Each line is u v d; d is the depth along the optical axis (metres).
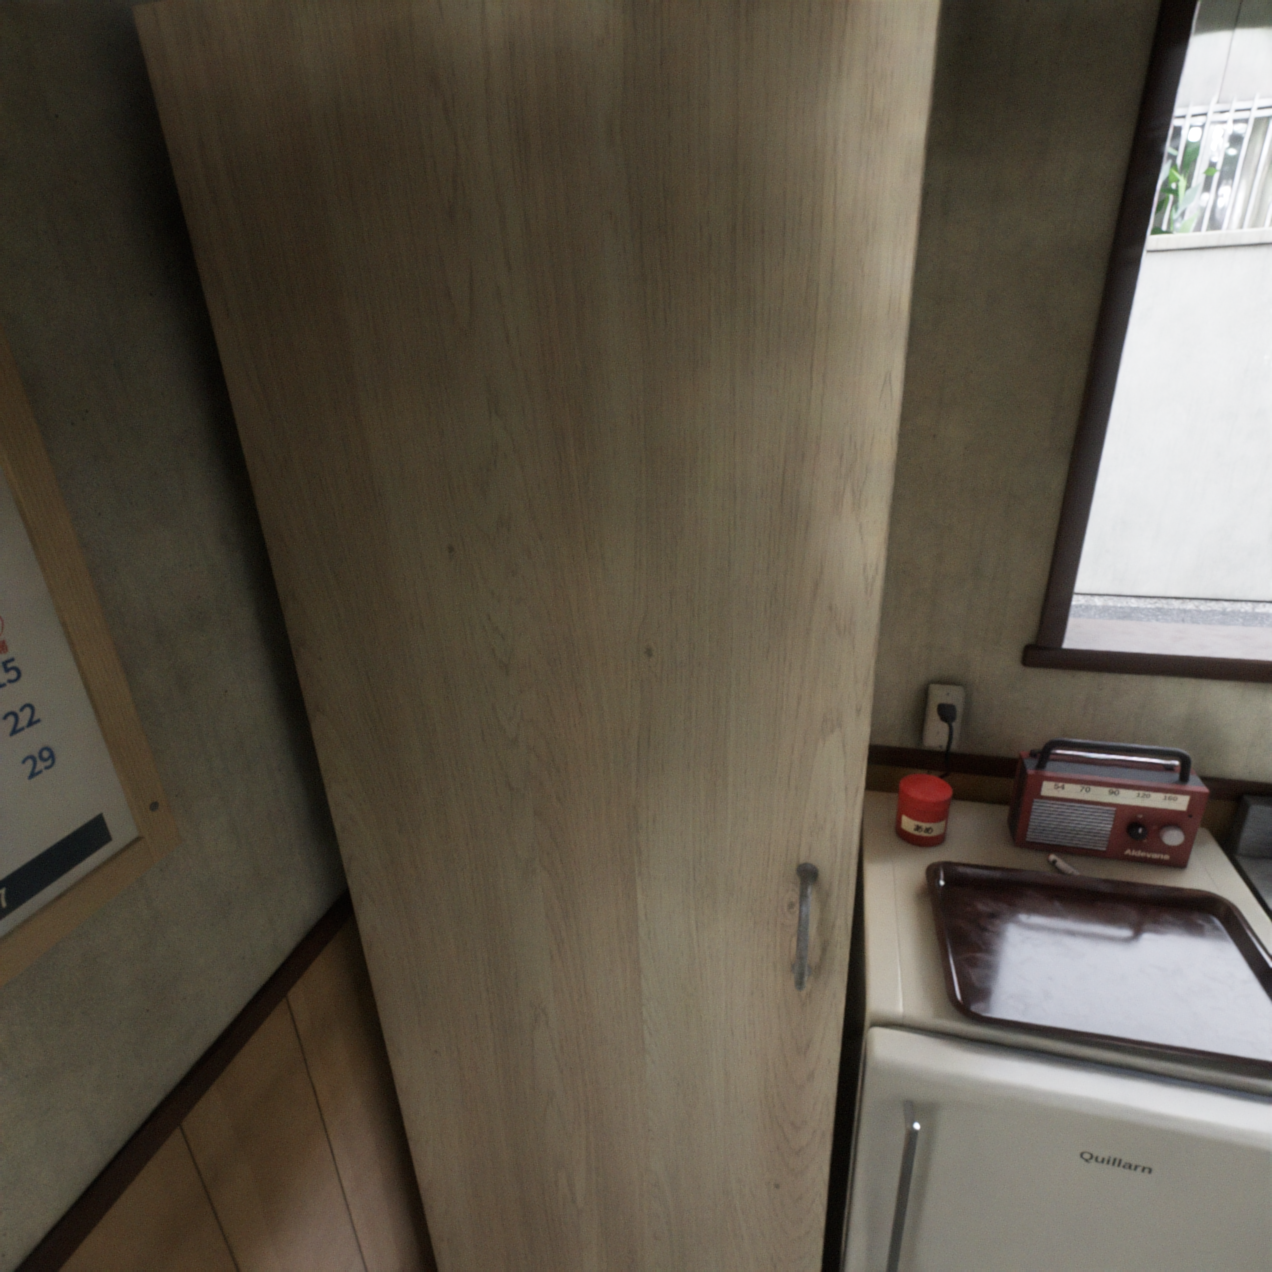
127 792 0.638
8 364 0.525
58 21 0.576
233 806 0.790
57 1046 0.626
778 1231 0.981
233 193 0.628
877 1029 0.836
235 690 0.782
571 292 0.591
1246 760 1.116
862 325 0.549
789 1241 0.983
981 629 1.137
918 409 1.041
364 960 1.035
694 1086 0.915
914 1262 0.906
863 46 0.487
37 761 0.569
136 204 0.643
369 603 0.756
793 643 0.658
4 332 0.522
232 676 0.776
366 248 0.618
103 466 0.628
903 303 0.537
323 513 0.728
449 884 0.886
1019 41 0.868
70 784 0.595
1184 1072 0.782
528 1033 0.955
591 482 0.647
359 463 0.697
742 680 0.685
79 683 0.596
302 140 0.598
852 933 1.258
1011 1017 0.834
